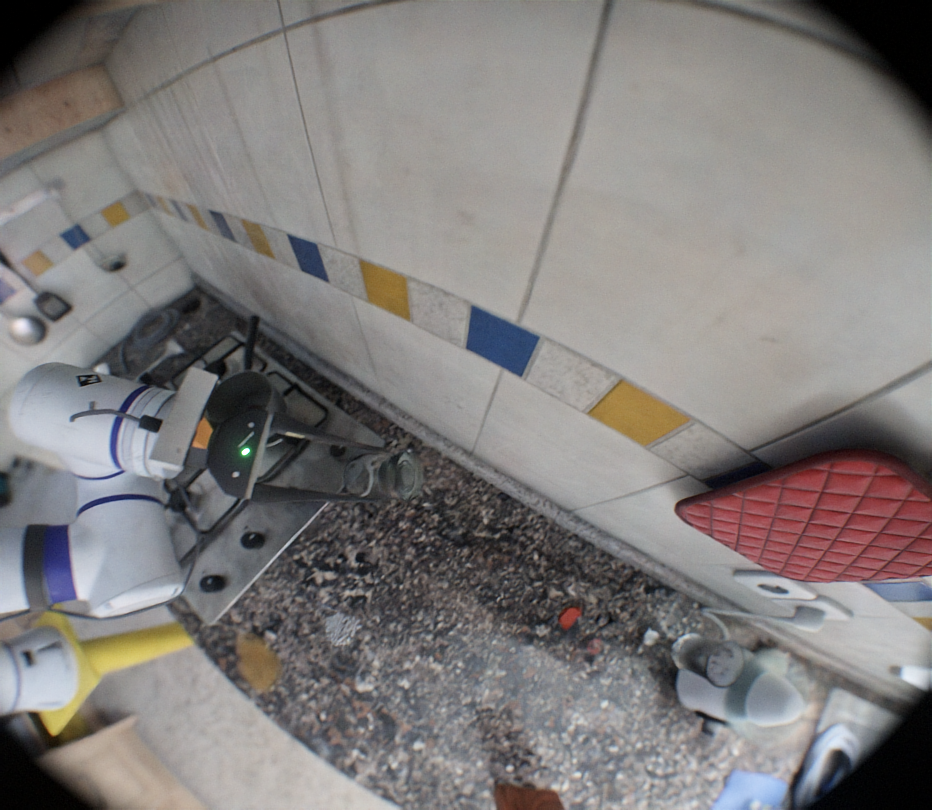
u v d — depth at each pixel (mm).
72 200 408
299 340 625
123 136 324
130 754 459
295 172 209
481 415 379
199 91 166
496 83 93
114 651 390
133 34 117
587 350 197
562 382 239
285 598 410
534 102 93
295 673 342
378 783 246
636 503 314
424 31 81
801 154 53
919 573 76
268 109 159
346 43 97
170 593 208
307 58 112
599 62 68
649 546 387
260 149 203
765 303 101
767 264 89
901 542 81
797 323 95
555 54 72
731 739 244
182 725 674
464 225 173
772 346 111
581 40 63
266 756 665
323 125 154
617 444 256
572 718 310
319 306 410
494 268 189
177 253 745
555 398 263
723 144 68
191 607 378
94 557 173
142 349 697
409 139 139
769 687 204
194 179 314
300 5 81
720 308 118
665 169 89
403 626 399
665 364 164
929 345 54
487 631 397
